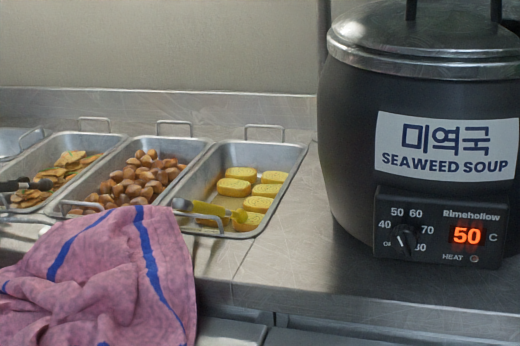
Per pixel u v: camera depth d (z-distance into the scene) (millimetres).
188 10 1147
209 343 695
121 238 789
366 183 675
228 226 958
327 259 749
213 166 1081
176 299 724
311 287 698
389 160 639
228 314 746
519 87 588
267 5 1097
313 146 1084
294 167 997
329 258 751
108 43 1232
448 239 635
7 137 1283
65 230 812
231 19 1130
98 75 1276
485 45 578
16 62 1325
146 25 1188
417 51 595
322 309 698
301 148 1073
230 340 698
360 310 682
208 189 1058
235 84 1191
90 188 1025
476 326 646
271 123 1174
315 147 1079
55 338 645
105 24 1214
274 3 1092
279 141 1105
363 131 650
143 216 829
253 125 1105
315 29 1092
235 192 1044
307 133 1144
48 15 1243
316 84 1141
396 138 624
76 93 1279
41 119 1330
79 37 1246
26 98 1326
